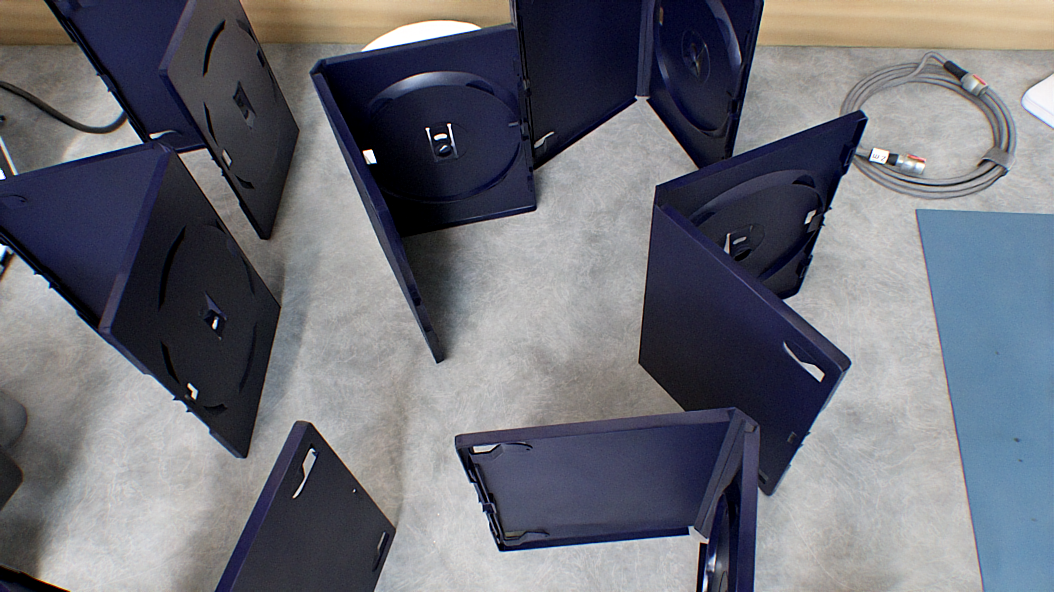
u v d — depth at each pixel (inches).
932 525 19.97
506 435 14.24
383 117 22.14
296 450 14.50
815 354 14.84
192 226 19.81
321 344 24.46
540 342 23.80
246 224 27.33
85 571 21.29
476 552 20.64
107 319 16.42
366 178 17.88
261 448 22.77
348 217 27.10
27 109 31.63
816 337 14.74
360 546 18.71
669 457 16.04
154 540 21.60
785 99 28.19
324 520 16.37
